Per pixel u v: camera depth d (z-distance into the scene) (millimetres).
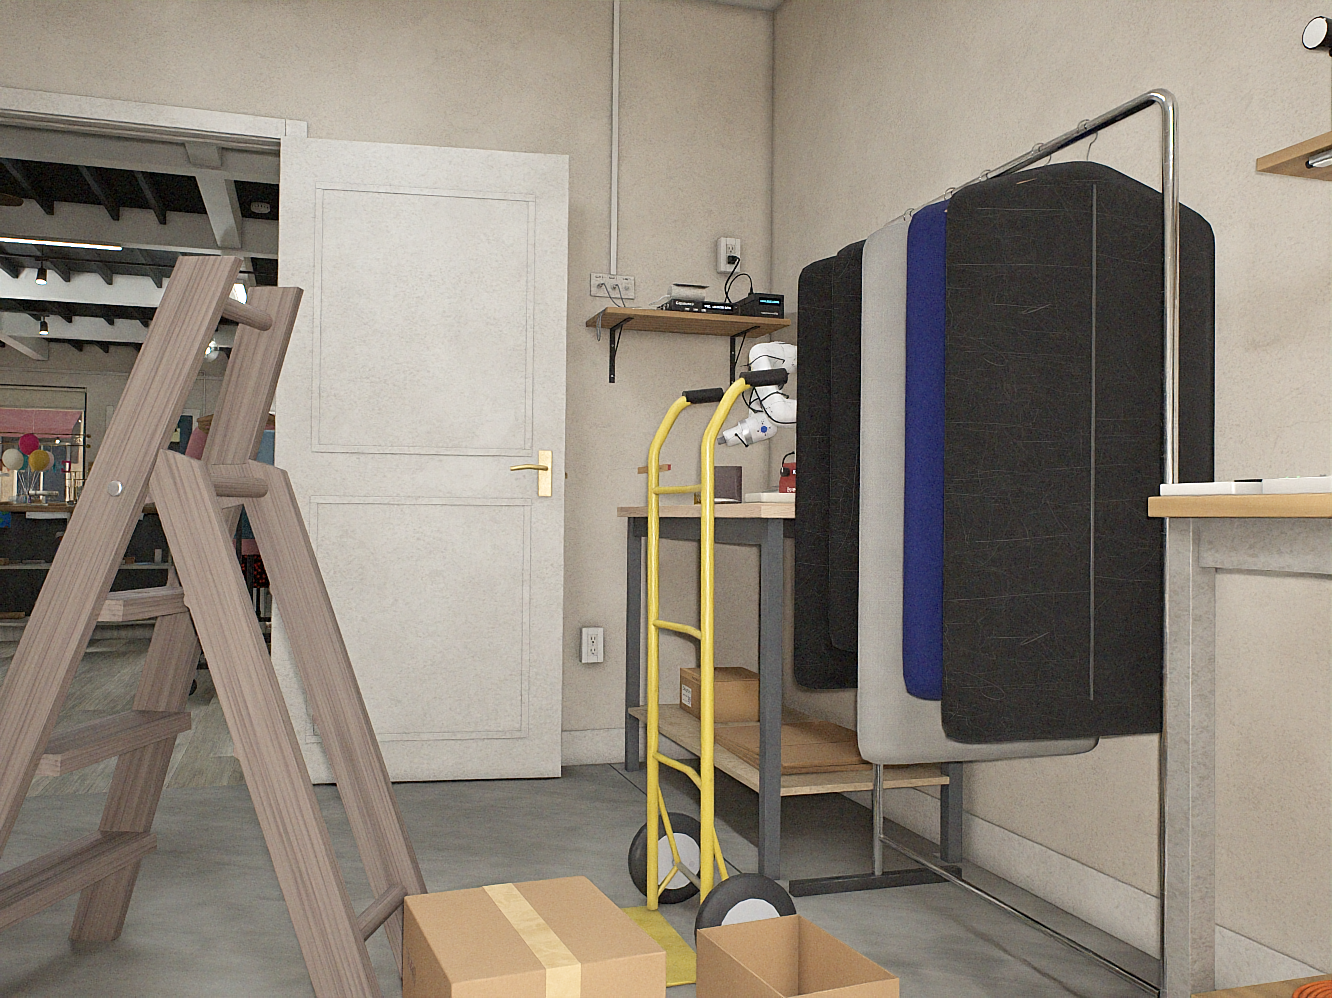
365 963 1784
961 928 2383
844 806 3391
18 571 8960
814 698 3751
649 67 4038
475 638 3657
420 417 3639
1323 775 1877
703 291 3848
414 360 3639
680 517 3358
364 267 3616
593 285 3955
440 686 3635
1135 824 2298
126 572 9199
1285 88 1974
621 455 3985
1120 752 2344
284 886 1788
